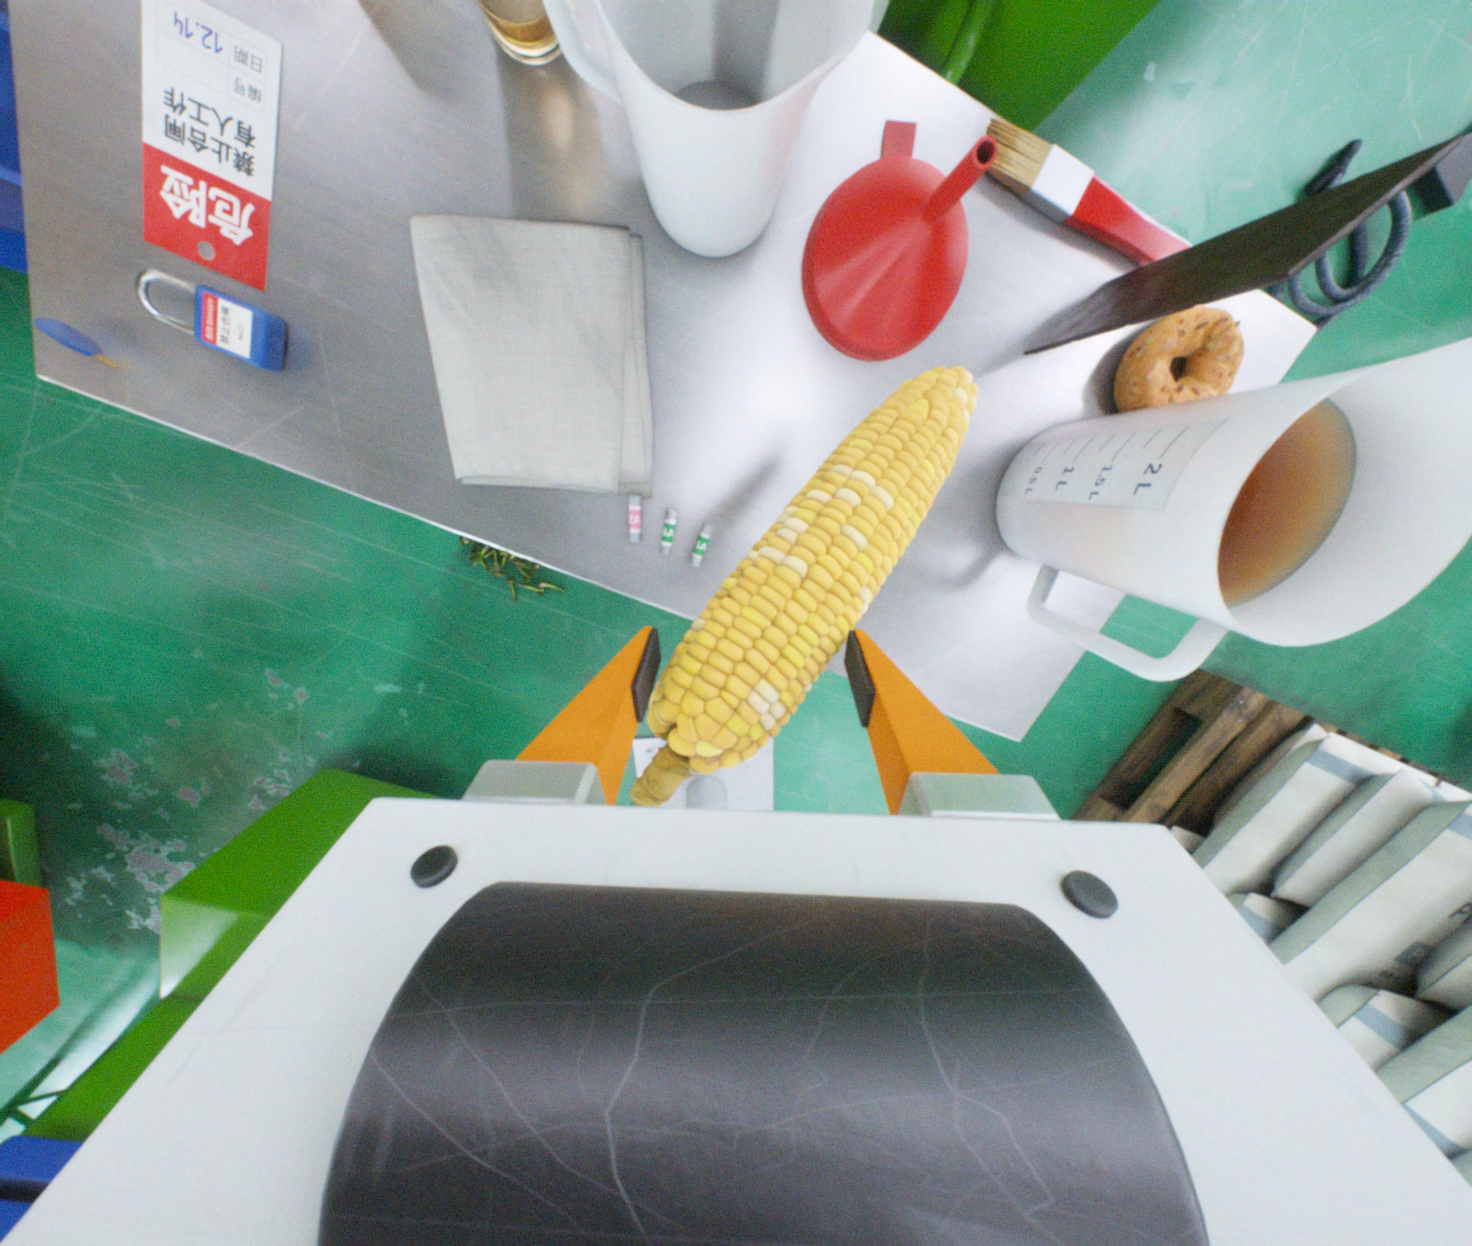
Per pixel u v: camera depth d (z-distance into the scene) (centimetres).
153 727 134.2
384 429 35.1
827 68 18.2
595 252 31.6
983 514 39.8
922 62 70.9
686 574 40.3
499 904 5.2
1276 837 121.2
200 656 127.5
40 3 26.5
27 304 98.4
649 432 35.9
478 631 129.1
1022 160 30.5
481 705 137.2
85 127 28.4
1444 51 95.9
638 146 24.0
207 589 121.2
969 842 7.0
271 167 29.5
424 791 146.8
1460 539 22.5
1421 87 97.8
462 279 30.5
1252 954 5.7
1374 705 154.3
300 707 134.4
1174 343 33.7
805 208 31.7
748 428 36.4
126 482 111.4
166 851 149.7
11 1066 181.9
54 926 158.3
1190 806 146.7
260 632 126.0
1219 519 21.5
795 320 34.0
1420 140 101.0
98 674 127.8
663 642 133.1
